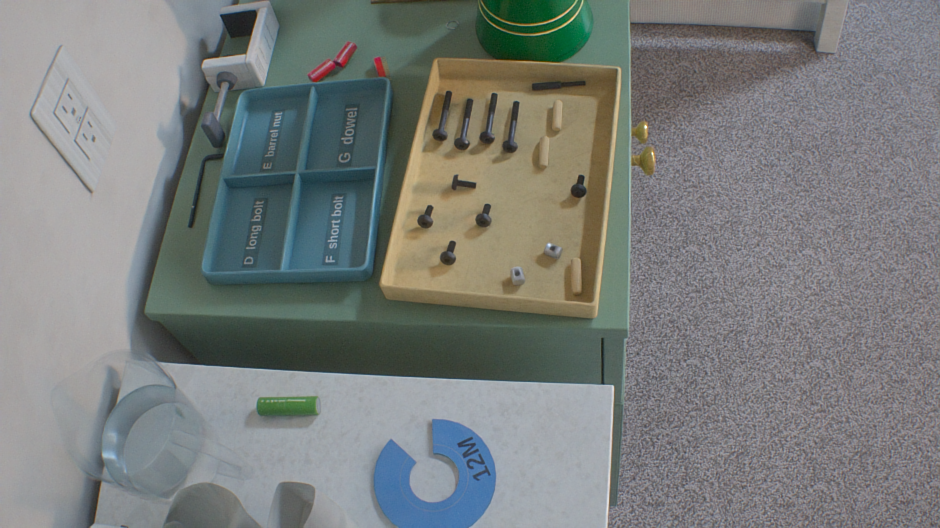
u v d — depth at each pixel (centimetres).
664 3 170.1
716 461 137.0
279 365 85.2
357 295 73.3
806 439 136.4
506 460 64.6
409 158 75.8
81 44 65.2
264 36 84.2
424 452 65.6
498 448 65.1
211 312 74.3
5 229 57.1
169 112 82.2
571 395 66.2
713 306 148.8
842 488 131.9
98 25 67.5
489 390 67.2
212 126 79.0
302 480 65.7
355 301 73.0
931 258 147.2
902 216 151.7
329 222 76.4
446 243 74.1
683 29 176.6
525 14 76.5
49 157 62.4
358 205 76.8
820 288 147.6
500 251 73.1
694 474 136.5
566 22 78.4
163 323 78.5
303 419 67.9
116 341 74.1
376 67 82.8
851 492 131.4
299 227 76.6
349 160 79.1
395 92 82.4
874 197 154.1
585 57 81.6
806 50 171.0
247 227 77.3
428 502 63.5
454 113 80.0
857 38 171.2
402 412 67.2
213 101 85.1
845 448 134.7
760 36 173.8
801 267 149.8
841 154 159.0
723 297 149.3
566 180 75.4
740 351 144.6
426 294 70.5
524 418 65.9
